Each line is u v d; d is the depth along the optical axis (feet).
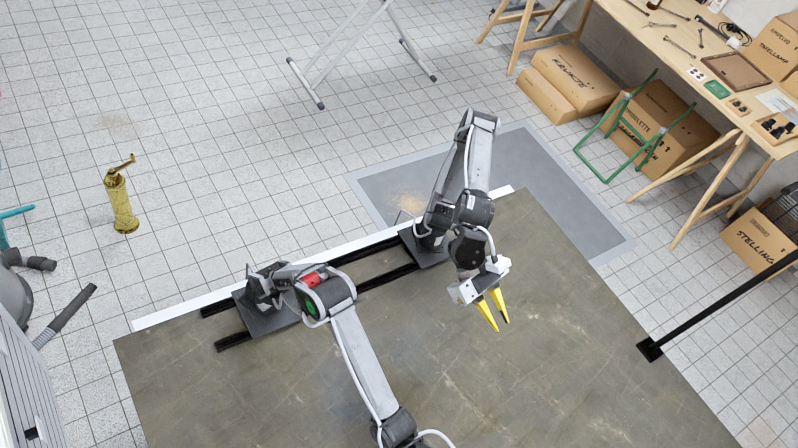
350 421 4.012
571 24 11.897
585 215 9.176
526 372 4.579
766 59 8.306
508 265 3.359
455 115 9.949
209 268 7.039
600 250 8.783
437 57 10.871
